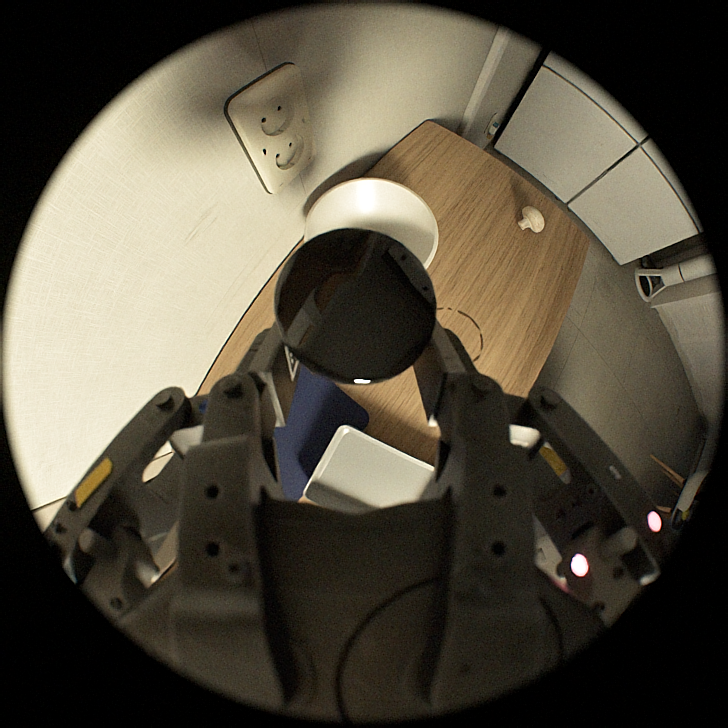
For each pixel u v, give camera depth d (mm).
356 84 170
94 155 54
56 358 95
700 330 786
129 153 73
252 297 335
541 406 52
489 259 341
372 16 88
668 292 986
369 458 327
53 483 107
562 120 649
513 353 338
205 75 69
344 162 284
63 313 90
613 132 486
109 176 72
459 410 52
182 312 220
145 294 160
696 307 740
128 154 73
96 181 66
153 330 192
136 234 119
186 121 89
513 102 835
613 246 1058
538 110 692
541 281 342
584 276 1159
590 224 1087
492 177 346
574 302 1154
